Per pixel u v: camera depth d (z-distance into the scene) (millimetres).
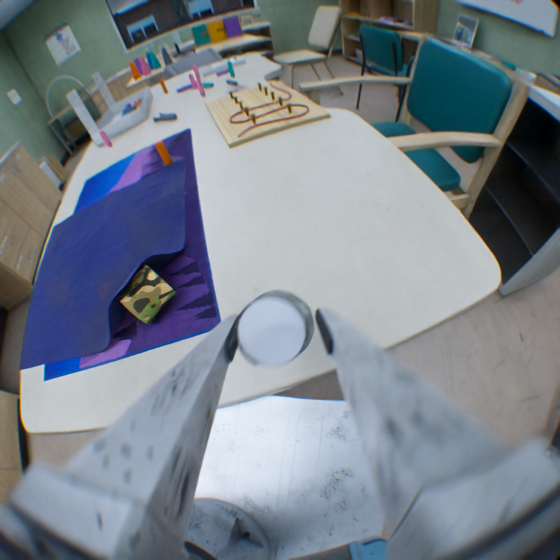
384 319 245
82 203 468
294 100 494
